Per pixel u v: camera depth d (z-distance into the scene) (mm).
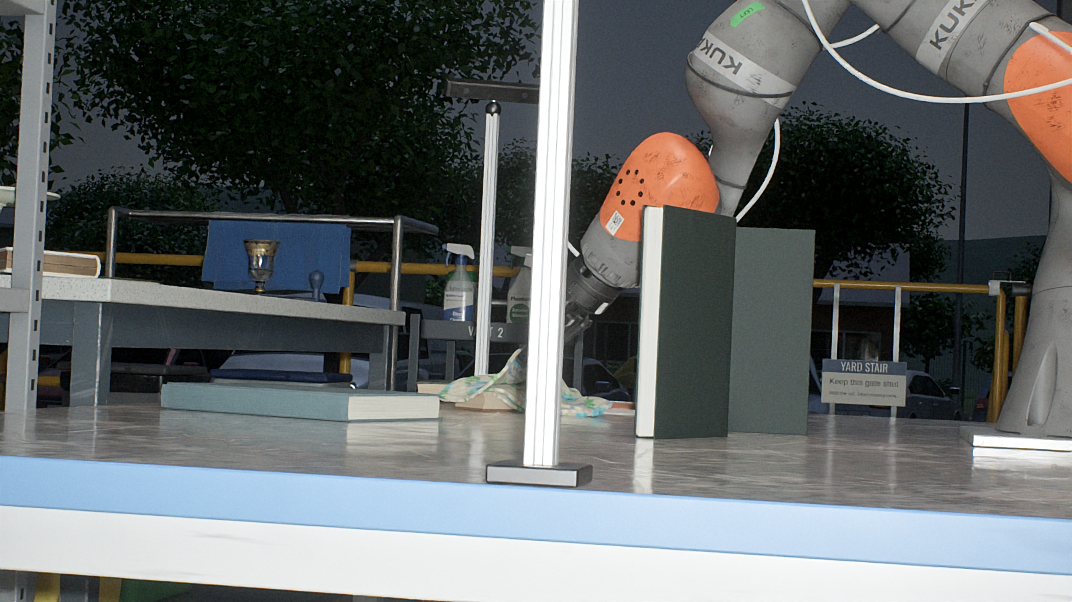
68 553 1188
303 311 3120
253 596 3357
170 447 1348
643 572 1114
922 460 1642
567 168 1157
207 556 1169
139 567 1178
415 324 5203
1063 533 1058
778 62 2199
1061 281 2056
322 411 1908
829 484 1264
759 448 1728
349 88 14554
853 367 6488
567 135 1154
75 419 1699
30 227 2269
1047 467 1617
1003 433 2064
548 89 1156
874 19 2157
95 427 1576
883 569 1087
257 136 14377
